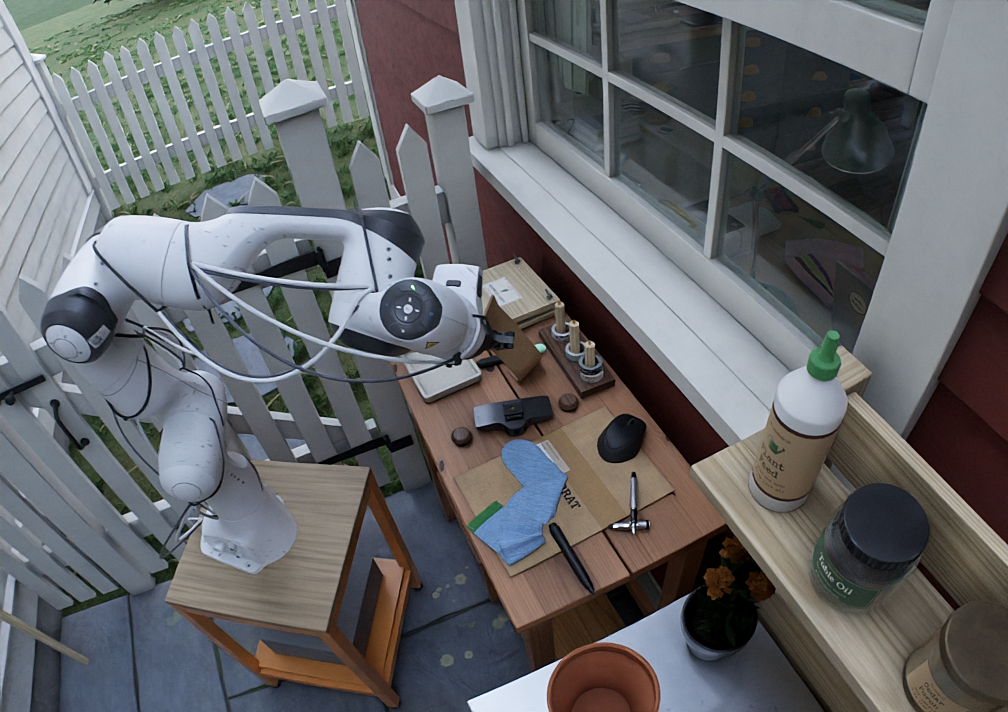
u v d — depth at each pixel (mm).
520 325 1286
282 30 3435
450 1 1333
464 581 1720
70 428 1291
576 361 1191
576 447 1067
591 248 1110
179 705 1476
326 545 1201
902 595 467
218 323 1316
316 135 1156
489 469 1053
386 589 1561
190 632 1643
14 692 1310
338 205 1271
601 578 895
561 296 1383
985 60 342
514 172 1338
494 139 1411
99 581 1634
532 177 1304
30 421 1227
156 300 706
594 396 1149
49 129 2932
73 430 1298
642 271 1039
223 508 1058
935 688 369
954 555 442
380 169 1260
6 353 1107
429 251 1440
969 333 458
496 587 903
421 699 1481
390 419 1726
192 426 940
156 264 676
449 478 1053
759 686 746
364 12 2236
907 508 434
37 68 2884
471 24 1212
